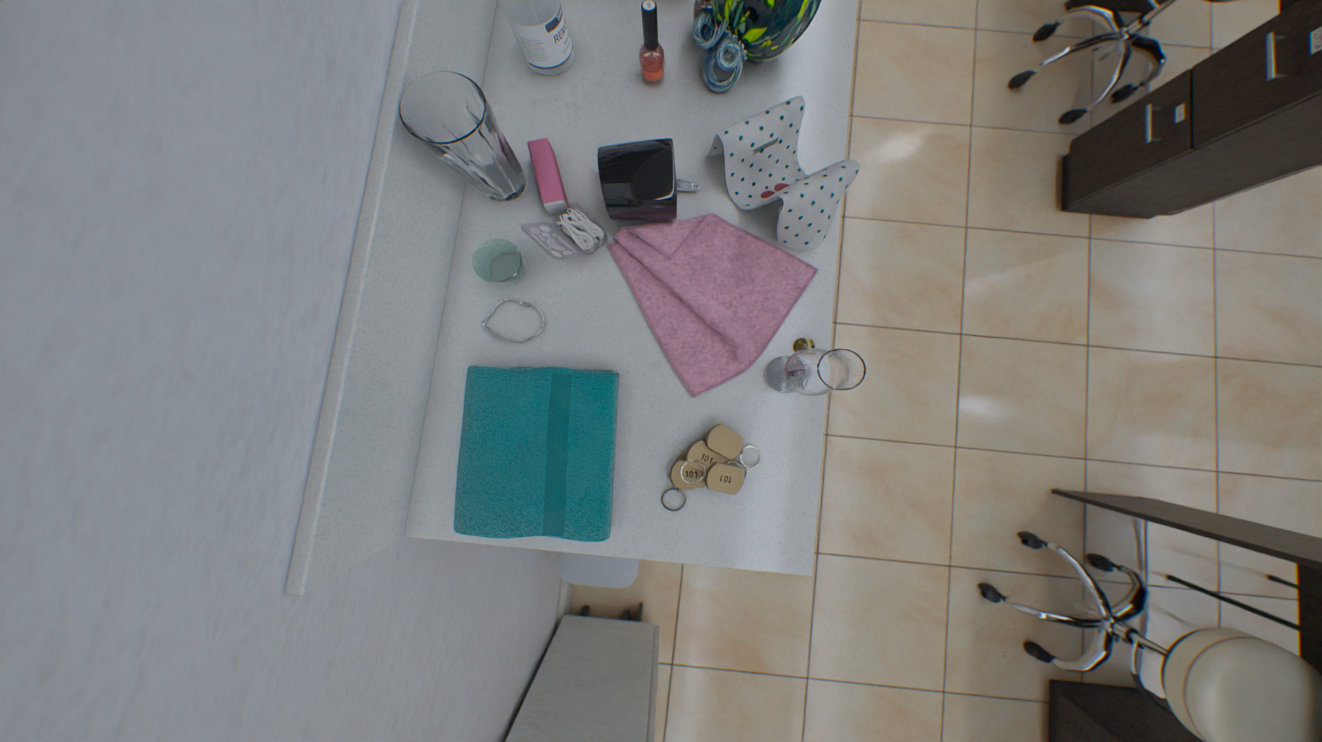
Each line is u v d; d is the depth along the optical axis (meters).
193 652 0.211
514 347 0.373
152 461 0.184
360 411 0.288
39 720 0.159
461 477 0.322
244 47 0.202
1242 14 1.384
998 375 1.267
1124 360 1.270
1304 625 0.902
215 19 0.189
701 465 0.343
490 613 0.612
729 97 0.396
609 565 0.814
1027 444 1.246
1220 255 1.302
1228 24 1.380
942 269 1.300
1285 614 1.195
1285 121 0.846
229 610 0.226
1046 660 1.134
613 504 0.359
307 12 0.231
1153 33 1.378
